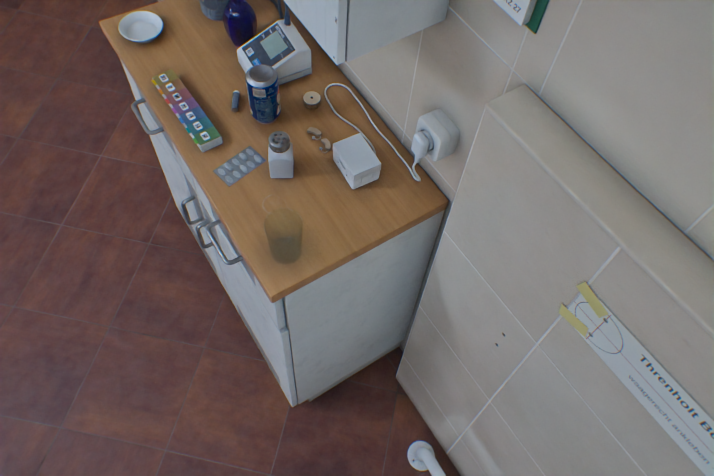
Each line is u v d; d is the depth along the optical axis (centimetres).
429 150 110.1
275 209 117.9
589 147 80.7
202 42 140.2
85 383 184.1
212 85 133.6
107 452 174.6
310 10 89.0
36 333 191.4
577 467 110.6
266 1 148.1
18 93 240.1
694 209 71.9
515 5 79.2
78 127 233.1
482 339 120.3
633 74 70.5
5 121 232.9
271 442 177.3
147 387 184.0
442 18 95.2
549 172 78.9
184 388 184.2
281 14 138.4
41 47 253.0
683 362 74.5
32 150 226.7
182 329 193.7
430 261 143.0
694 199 71.2
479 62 93.3
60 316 194.5
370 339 165.8
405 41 108.9
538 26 79.5
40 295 197.8
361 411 182.8
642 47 68.0
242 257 124.1
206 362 188.5
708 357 70.7
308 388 168.0
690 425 78.7
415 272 143.9
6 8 263.0
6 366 186.0
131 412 180.2
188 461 174.0
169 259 206.1
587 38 73.8
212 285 201.8
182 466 173.3
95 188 219.5
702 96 64.7
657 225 74.9
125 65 137.1
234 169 122.2
